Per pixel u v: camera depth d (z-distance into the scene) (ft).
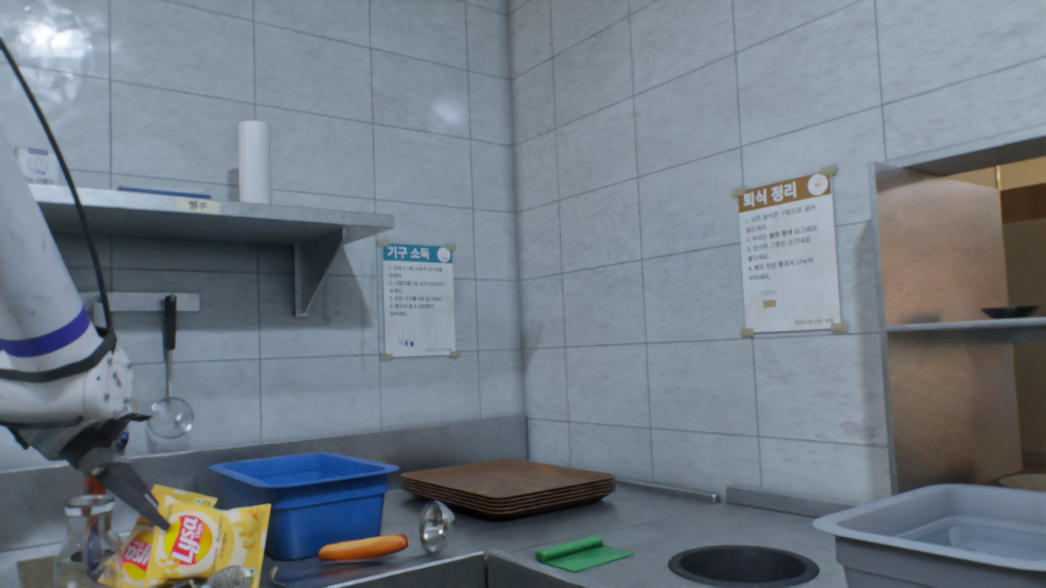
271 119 5.841
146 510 3.479
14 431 3.229
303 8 6.070
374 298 6.247
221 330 5.495
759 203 4.973
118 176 5.167
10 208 2.667
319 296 5.963
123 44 5.251
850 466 4.466
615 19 6.112
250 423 5.568
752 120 5.038
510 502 4.781
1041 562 2.144
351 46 6.299
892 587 2.480
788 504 4.733
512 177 7.214
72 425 3.134
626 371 5.983
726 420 5.194
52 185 4.450
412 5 6.689
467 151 6.923
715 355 5.273
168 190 4.626
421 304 6.495
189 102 5.485
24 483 4.669
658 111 5.724
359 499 4.290
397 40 6.569
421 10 6.742
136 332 5.159
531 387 6.988
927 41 4.125
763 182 4.965
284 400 5.733
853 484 4.450
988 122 3.877
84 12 5.122
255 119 5.766
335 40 6.216
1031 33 3.725
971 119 3.942
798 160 4.757
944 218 4.466
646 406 5.805
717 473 5.253
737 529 4.371
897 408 3.968
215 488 5.332
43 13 4.977
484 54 7.126
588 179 6.365
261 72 5.822
